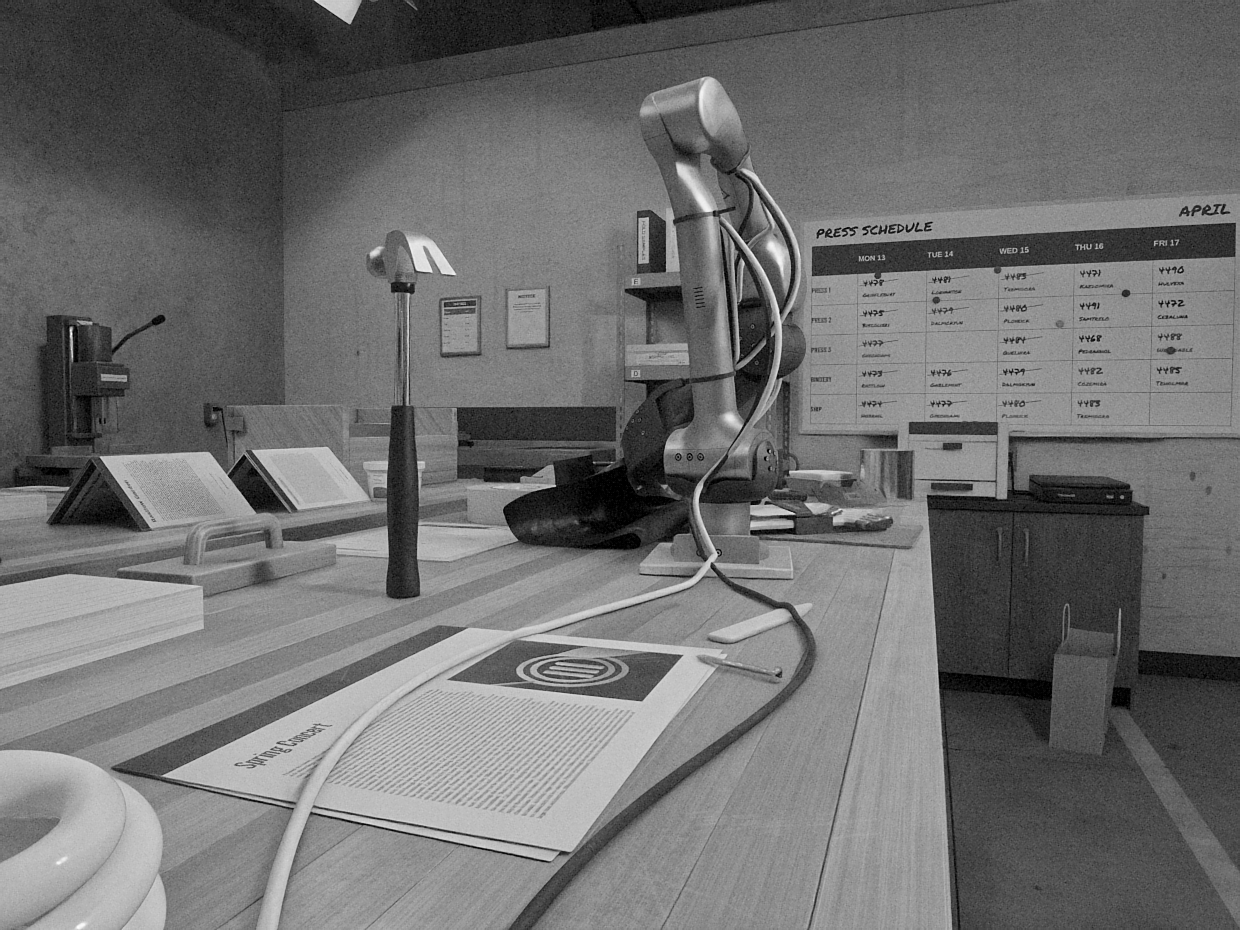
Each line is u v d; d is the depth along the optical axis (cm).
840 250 378.0
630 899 26.7
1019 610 309.7
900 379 371.7
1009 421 357.1
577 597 73.5
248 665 52.3
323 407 176.4
